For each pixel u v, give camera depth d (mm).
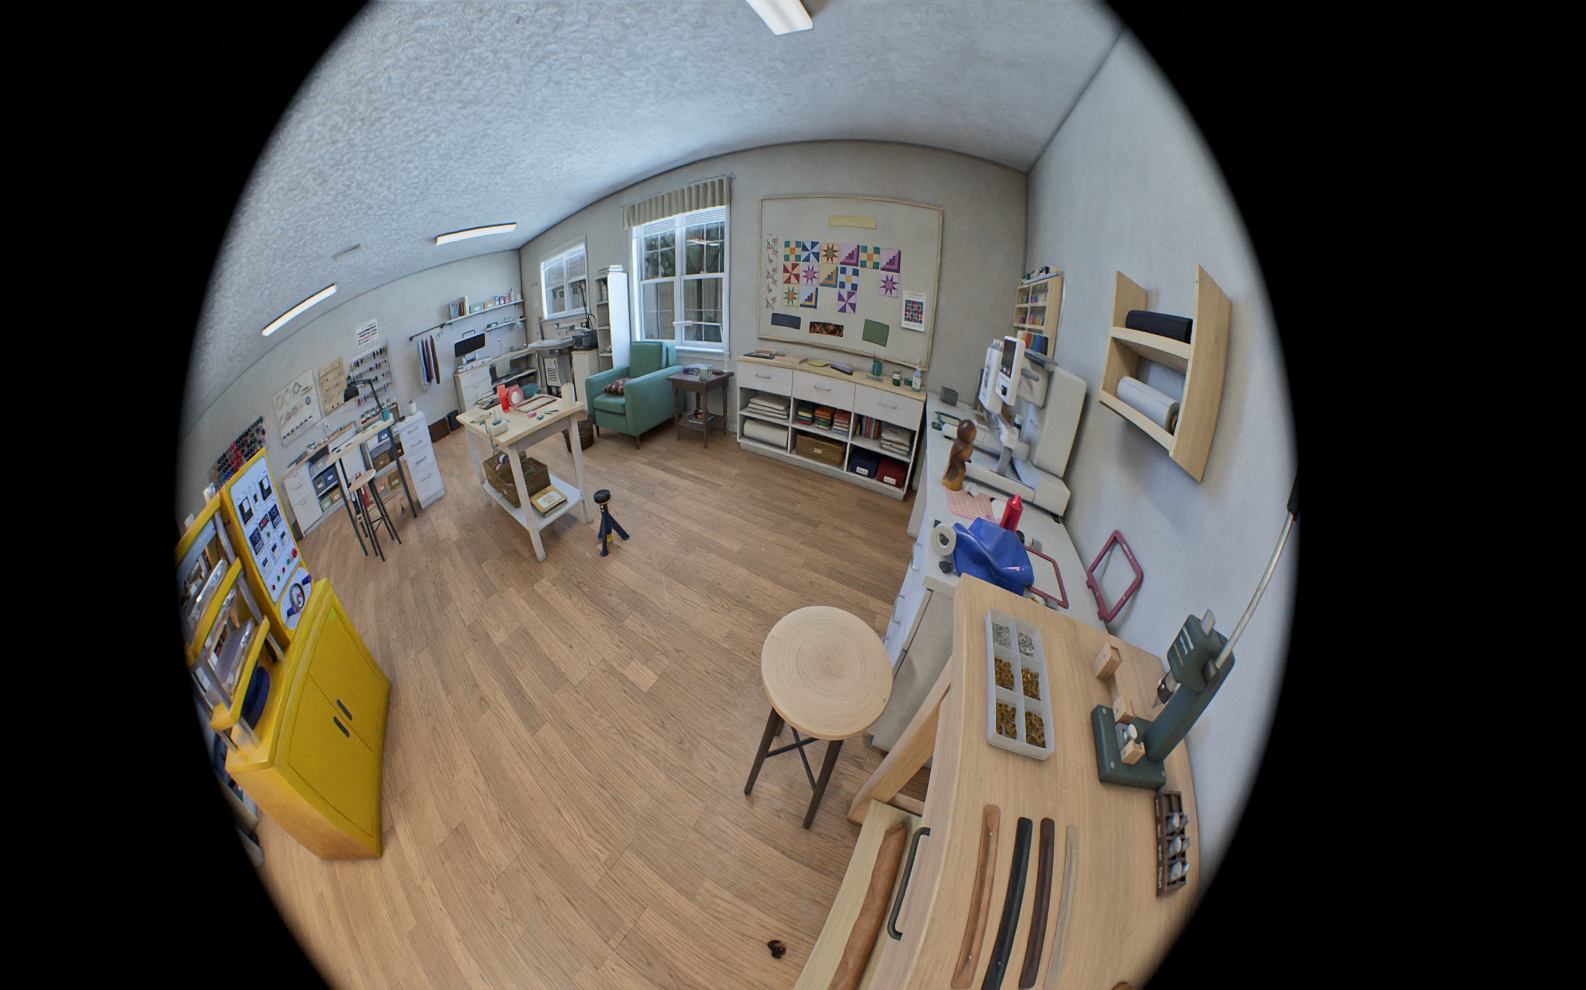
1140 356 397
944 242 1788
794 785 1011
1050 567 712
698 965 527
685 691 1315
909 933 160
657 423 3293
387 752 733
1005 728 280
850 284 2331
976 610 441
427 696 1041
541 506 1951
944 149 1409
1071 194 617
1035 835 170
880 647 716
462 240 2716
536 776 937
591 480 2723
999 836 189
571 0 342
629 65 909
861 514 2373
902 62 725
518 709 1139
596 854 770
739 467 2912
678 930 614
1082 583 640
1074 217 655
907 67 748
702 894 714
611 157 2074
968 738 288
